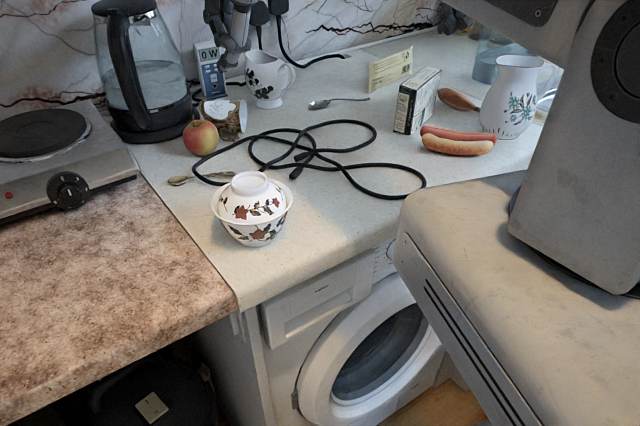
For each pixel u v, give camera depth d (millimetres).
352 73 1045
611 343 243
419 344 1137
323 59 1105
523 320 257
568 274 281
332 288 716
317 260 594
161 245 608
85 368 475
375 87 958
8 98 795
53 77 816
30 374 463
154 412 869
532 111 766
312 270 600
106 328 506
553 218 260
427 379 1401
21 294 545
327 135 825
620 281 244
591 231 245
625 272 240
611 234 237
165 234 625
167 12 863
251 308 628
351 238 615
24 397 450
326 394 922
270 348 787
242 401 982
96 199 690
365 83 1000
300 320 737
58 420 1318
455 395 1469
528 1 259
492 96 769
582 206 243
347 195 685
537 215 268
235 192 549
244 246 602
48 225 644
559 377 232
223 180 719
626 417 212
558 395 229
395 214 650
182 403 908
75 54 815
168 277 564
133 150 795
